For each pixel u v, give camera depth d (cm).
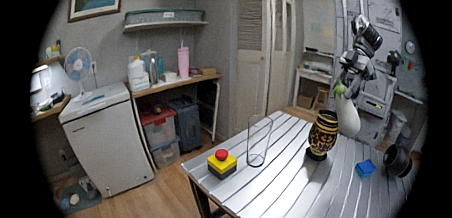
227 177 44.9
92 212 59.0
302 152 54.7
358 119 29.6
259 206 34.1
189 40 165.4
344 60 32.5
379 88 60.3
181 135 142.0
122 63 116.8
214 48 147.9
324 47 233.8
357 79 27.1
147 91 100.4
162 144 125.7
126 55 117.3
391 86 49.0
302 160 50.3
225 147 59.4
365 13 51.2
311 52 258.3
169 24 122.3
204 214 61.0
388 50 47.3
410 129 108.7
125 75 123.2
